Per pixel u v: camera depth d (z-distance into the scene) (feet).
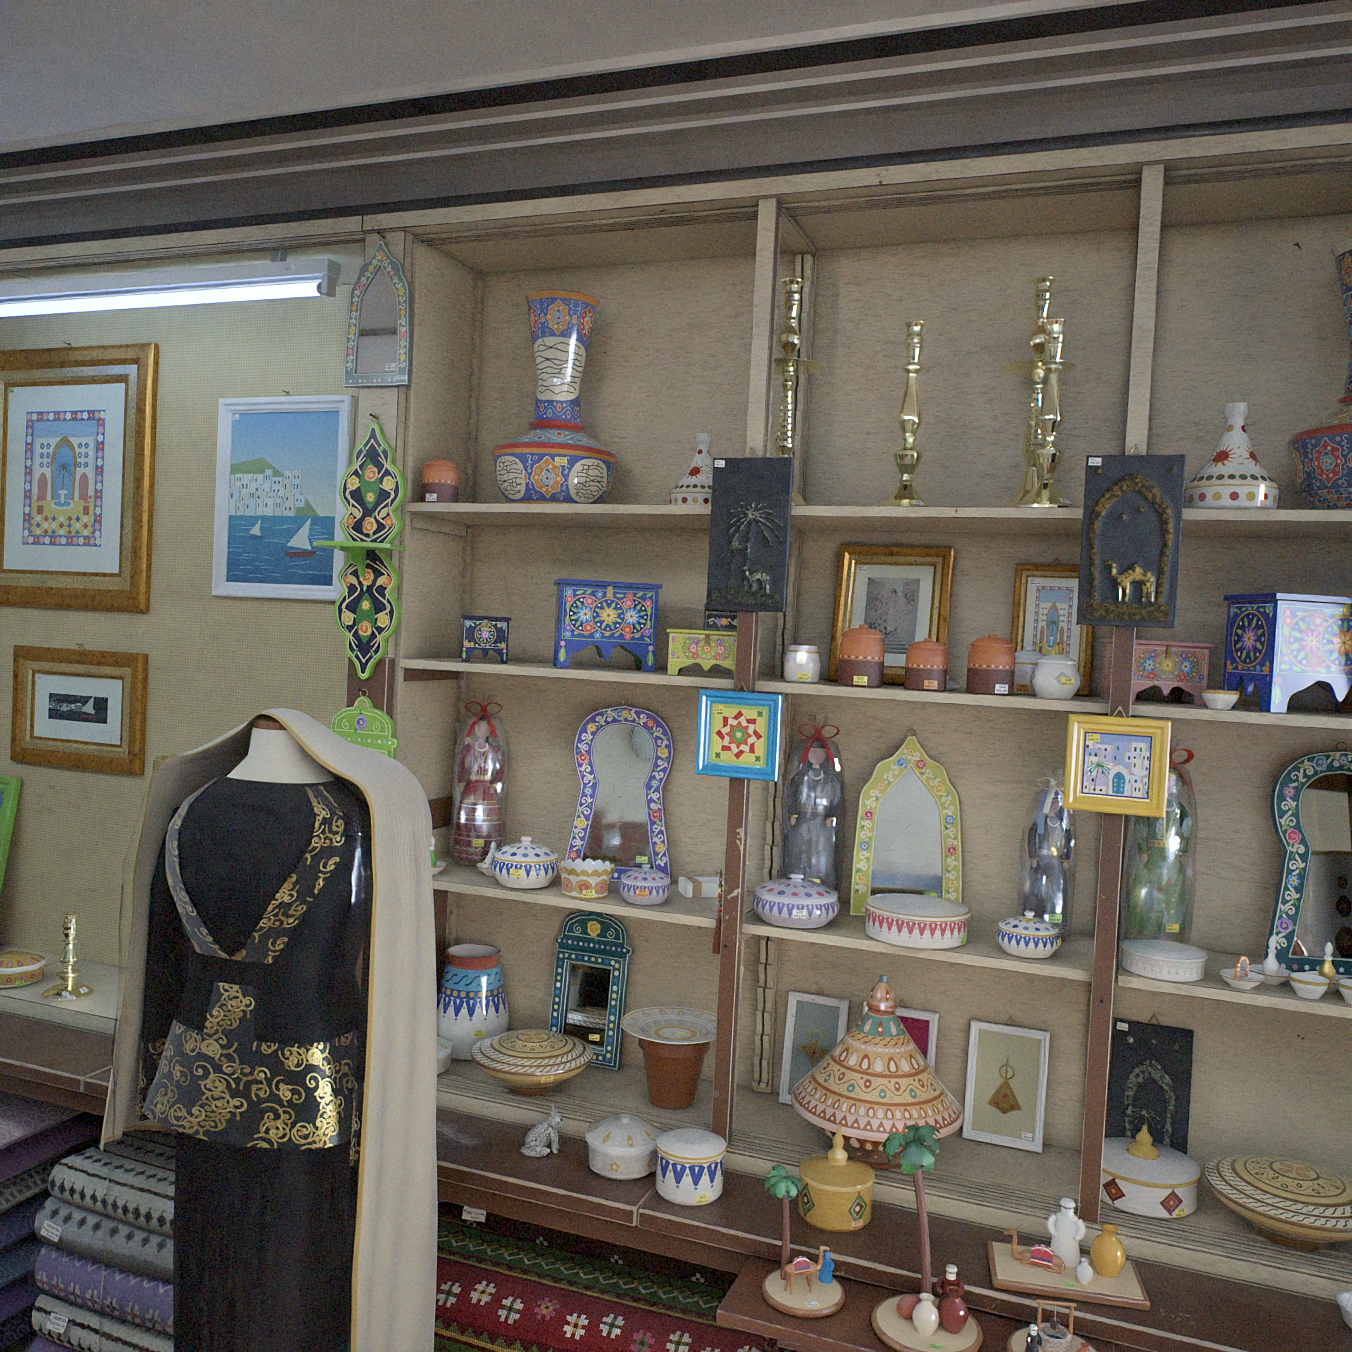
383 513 8.088
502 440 8.942
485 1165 7.185
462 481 8.921
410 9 6.550
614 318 8.603
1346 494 6.291
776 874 8.072
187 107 7.968
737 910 7.270
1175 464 6.327
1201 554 7.238
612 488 8.625
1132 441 6.436
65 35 7.046
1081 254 7.463
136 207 9.225
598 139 7.685
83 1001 9.407
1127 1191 6.692
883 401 7.917
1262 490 6.351
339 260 8.817
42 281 9.378
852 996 8.040
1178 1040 7.268
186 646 10.089
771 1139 7.494
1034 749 7.600
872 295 7.935
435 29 6.756
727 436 8.308
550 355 8.091
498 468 8.082
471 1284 7.180
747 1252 6.511
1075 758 6.523
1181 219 7.160
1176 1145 7.198
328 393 9.543
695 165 7.626
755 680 7.319
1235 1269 6.293
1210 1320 5.887
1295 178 6.475
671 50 6.860
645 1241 6.845
